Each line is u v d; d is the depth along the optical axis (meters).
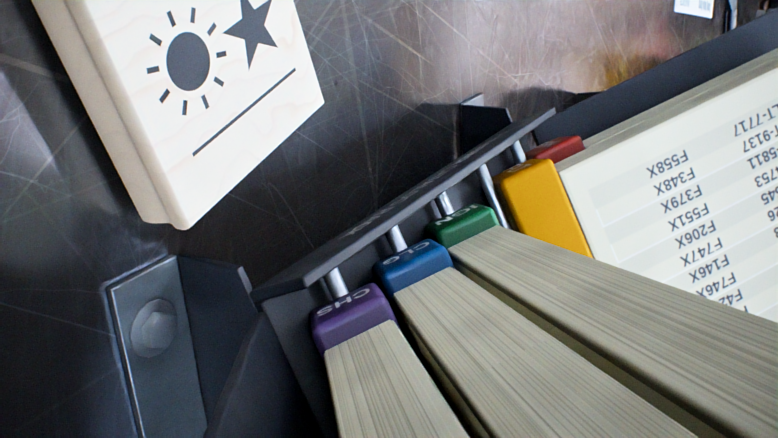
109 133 0.217
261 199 0.292
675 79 0.432
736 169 0.364
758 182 0.367
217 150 0.233
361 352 0.212
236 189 0.280
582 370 0.142
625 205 0.355
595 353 0.153
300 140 0.308
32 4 0.203
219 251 0.276
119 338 0.240
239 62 0.236
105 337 0.238
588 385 0.136
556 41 0.547
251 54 0.240
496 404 0.144
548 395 0.138
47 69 0.209
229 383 0.171
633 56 0.733
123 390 0.247
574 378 0.141
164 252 0.254
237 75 0.236
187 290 0.258
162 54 0.210
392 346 0.205
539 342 0.164
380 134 0.360
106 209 0.232
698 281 0.363
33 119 0.207
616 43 0.678
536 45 0.515
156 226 0.250
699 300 0.150
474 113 0.420
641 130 0.358
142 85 0.205
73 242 0.223
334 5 0.316
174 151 0.218
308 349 0.251
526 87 0.510
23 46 0.202
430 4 0.385
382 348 0.207
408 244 0.307
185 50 0.217
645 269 0.358
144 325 0.244
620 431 0.117
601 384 0.134
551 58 0.543
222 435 0.143
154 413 0.256
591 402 0.129
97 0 0.190
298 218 0.314
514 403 0.141
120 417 0.247
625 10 0.688
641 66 0.764
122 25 0.198
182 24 0.215
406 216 0.274
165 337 0.248
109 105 0.209
